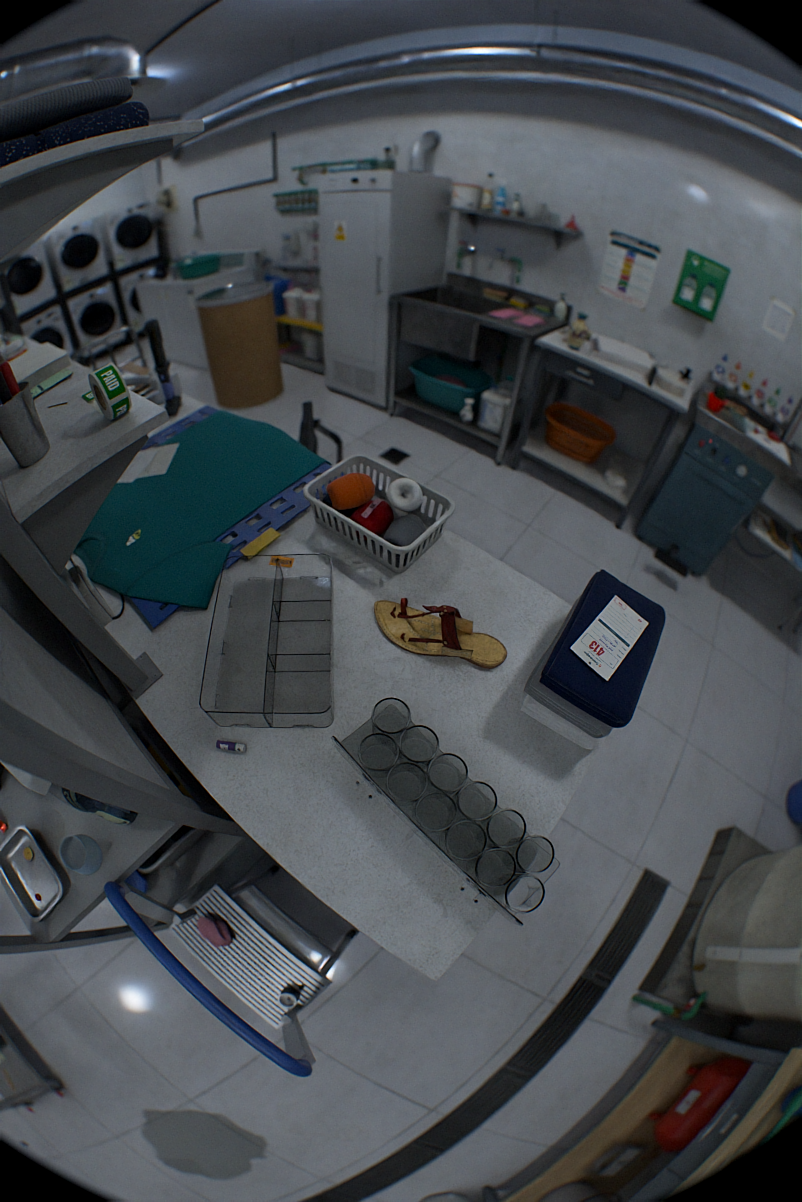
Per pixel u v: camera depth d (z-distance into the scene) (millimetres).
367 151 1790
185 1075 601
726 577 2020
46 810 498
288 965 677
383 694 677
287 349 3469
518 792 580
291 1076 676
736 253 1066
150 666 682
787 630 1789
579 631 589
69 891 422
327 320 2515
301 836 535
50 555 418
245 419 1141
